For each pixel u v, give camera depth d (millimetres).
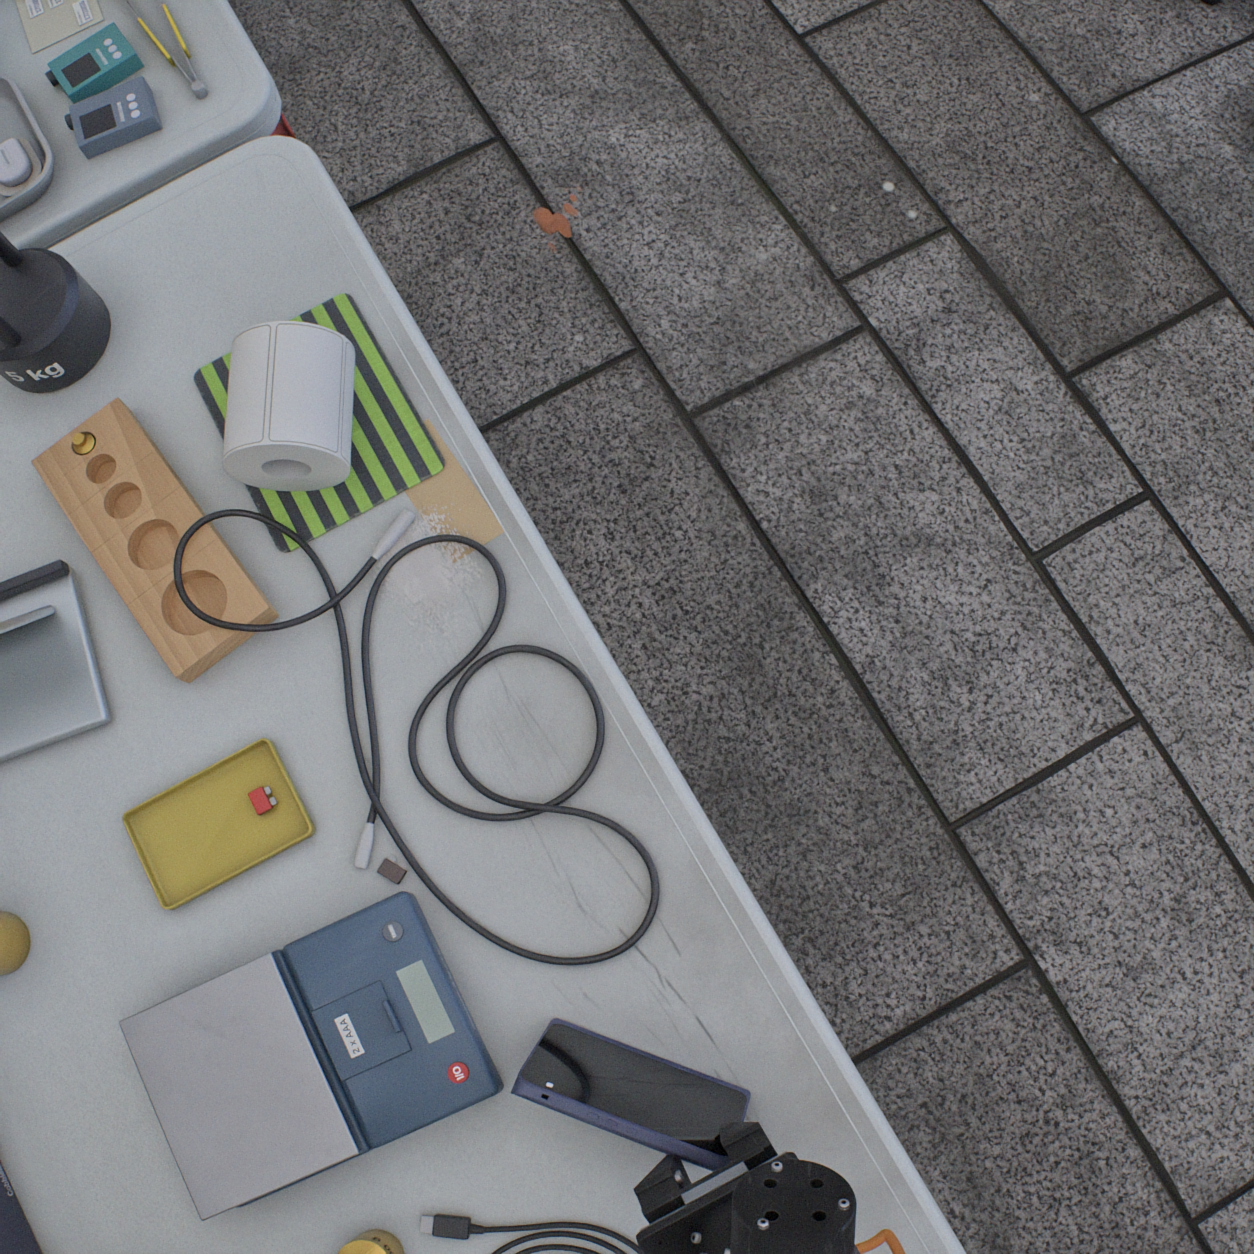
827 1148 861
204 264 1079
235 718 970
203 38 1147
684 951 903
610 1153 870
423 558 991
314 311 1054
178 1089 862
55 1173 889
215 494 1020
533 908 918
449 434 1018
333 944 889
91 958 930
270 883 936
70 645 981
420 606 983
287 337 943
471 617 978
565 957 903
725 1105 845
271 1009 872
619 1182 864
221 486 1022
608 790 936
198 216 1093
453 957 913
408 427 1020
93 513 996
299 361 940
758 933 902
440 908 923
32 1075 909
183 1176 846
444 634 974
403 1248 862
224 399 1039
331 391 952
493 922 917
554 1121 878
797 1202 598
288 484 997
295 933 925
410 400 1026
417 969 881
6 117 1140
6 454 1045
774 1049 881
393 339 1045
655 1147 791
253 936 926
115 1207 880
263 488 1016
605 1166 868
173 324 1065
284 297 1063
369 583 991
